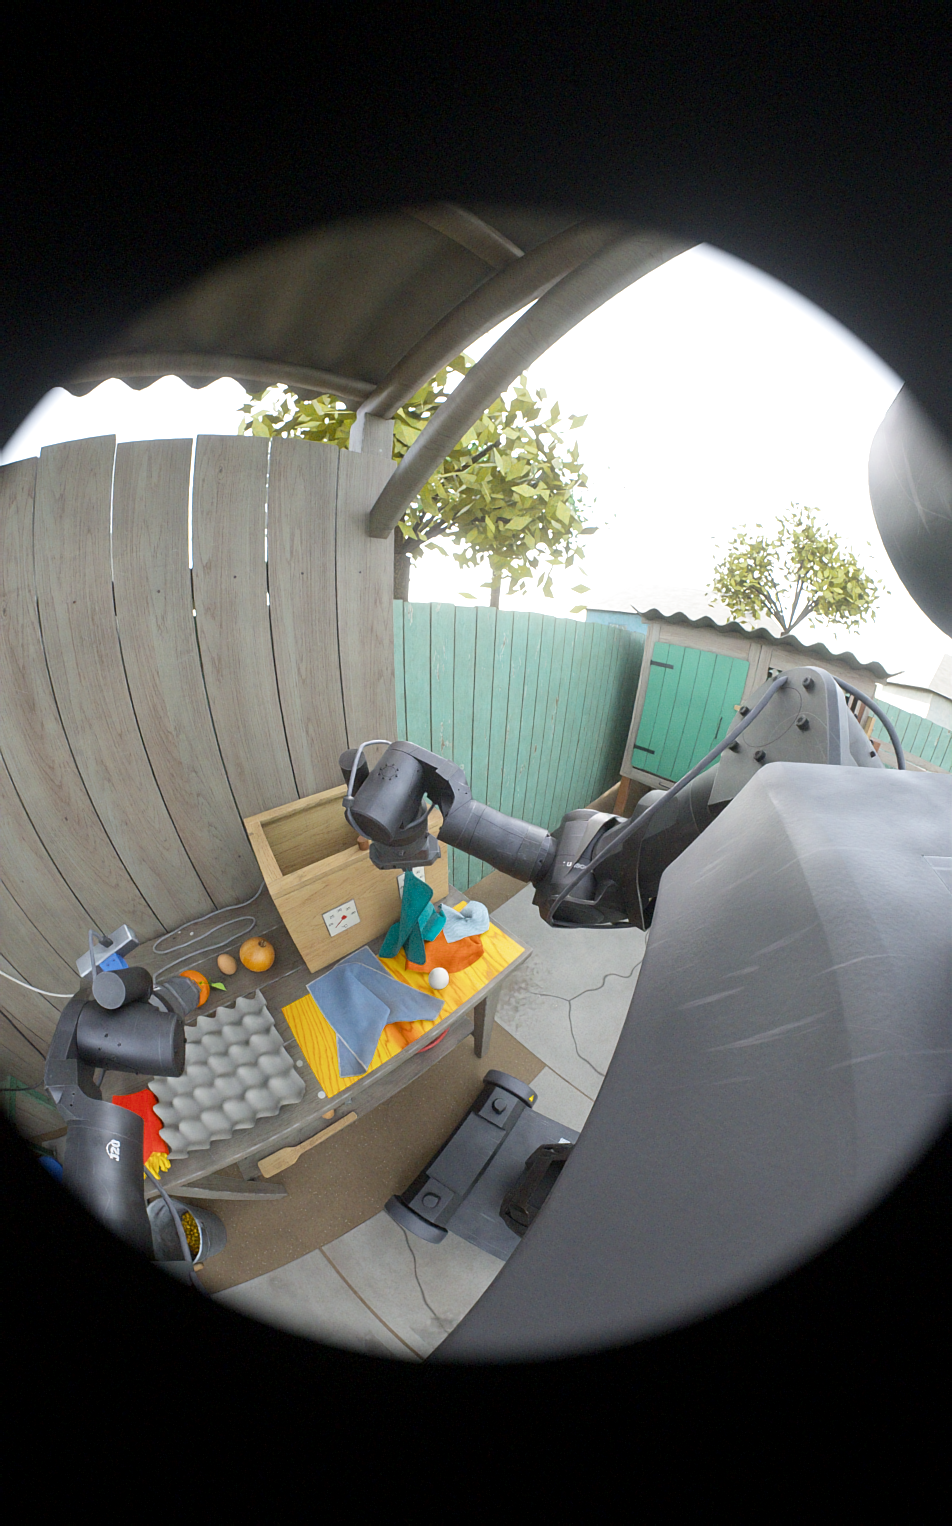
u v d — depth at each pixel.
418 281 0.192
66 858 0.372
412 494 0.562
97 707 0.378
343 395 0.463
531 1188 0.284
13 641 0.199
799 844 0.058
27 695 0.252
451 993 0.588
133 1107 0.206
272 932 0.666
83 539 0.239
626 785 2.404
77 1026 0.108
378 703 0.874
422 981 0.608
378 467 0.581
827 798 0.067
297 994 0.539
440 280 0.192
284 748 0.724
